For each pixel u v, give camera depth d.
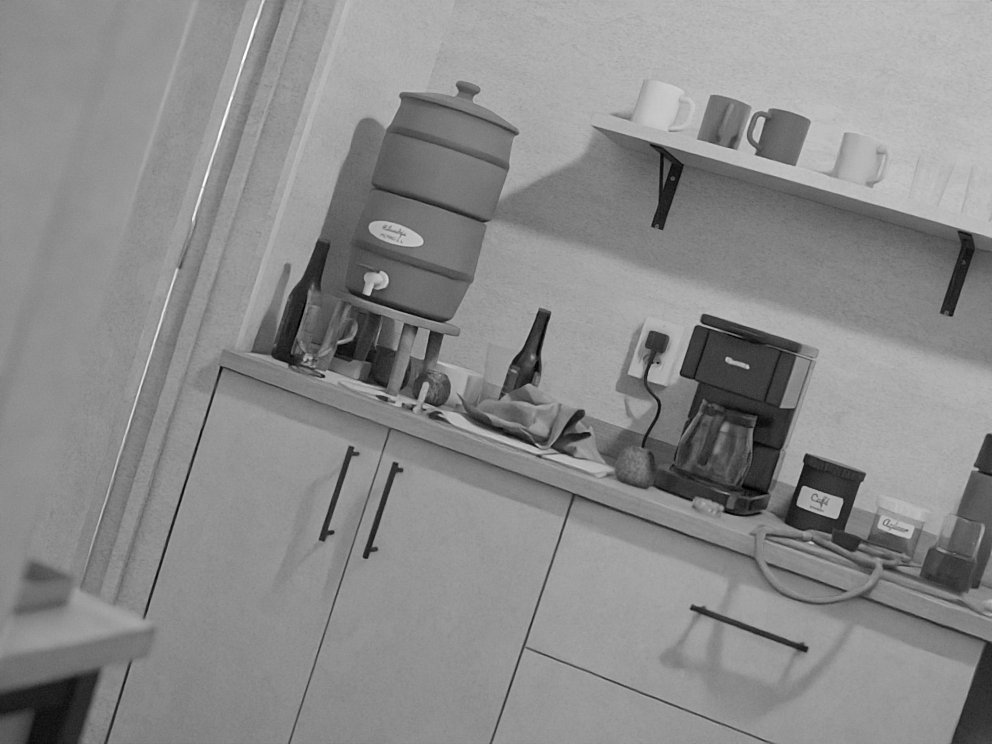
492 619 2.522
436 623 2.553
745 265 2.921
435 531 2.562
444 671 2.544
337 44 2.726
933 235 2.803
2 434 0.873
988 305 2.773
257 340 2.837
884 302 2.834
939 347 2.798
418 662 2.560
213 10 2.712
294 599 2.638
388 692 2.574
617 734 2.445
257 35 2.723
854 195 2.644
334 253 3.010
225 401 2.700
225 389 2.701
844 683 2.335
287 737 2.630
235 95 2.738
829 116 2.883
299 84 2.691
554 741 2.478
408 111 2.801
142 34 0.874
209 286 2.716
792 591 2.292
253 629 2.661
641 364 2.942
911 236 2.824
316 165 2.829
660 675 2.428
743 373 2.589
